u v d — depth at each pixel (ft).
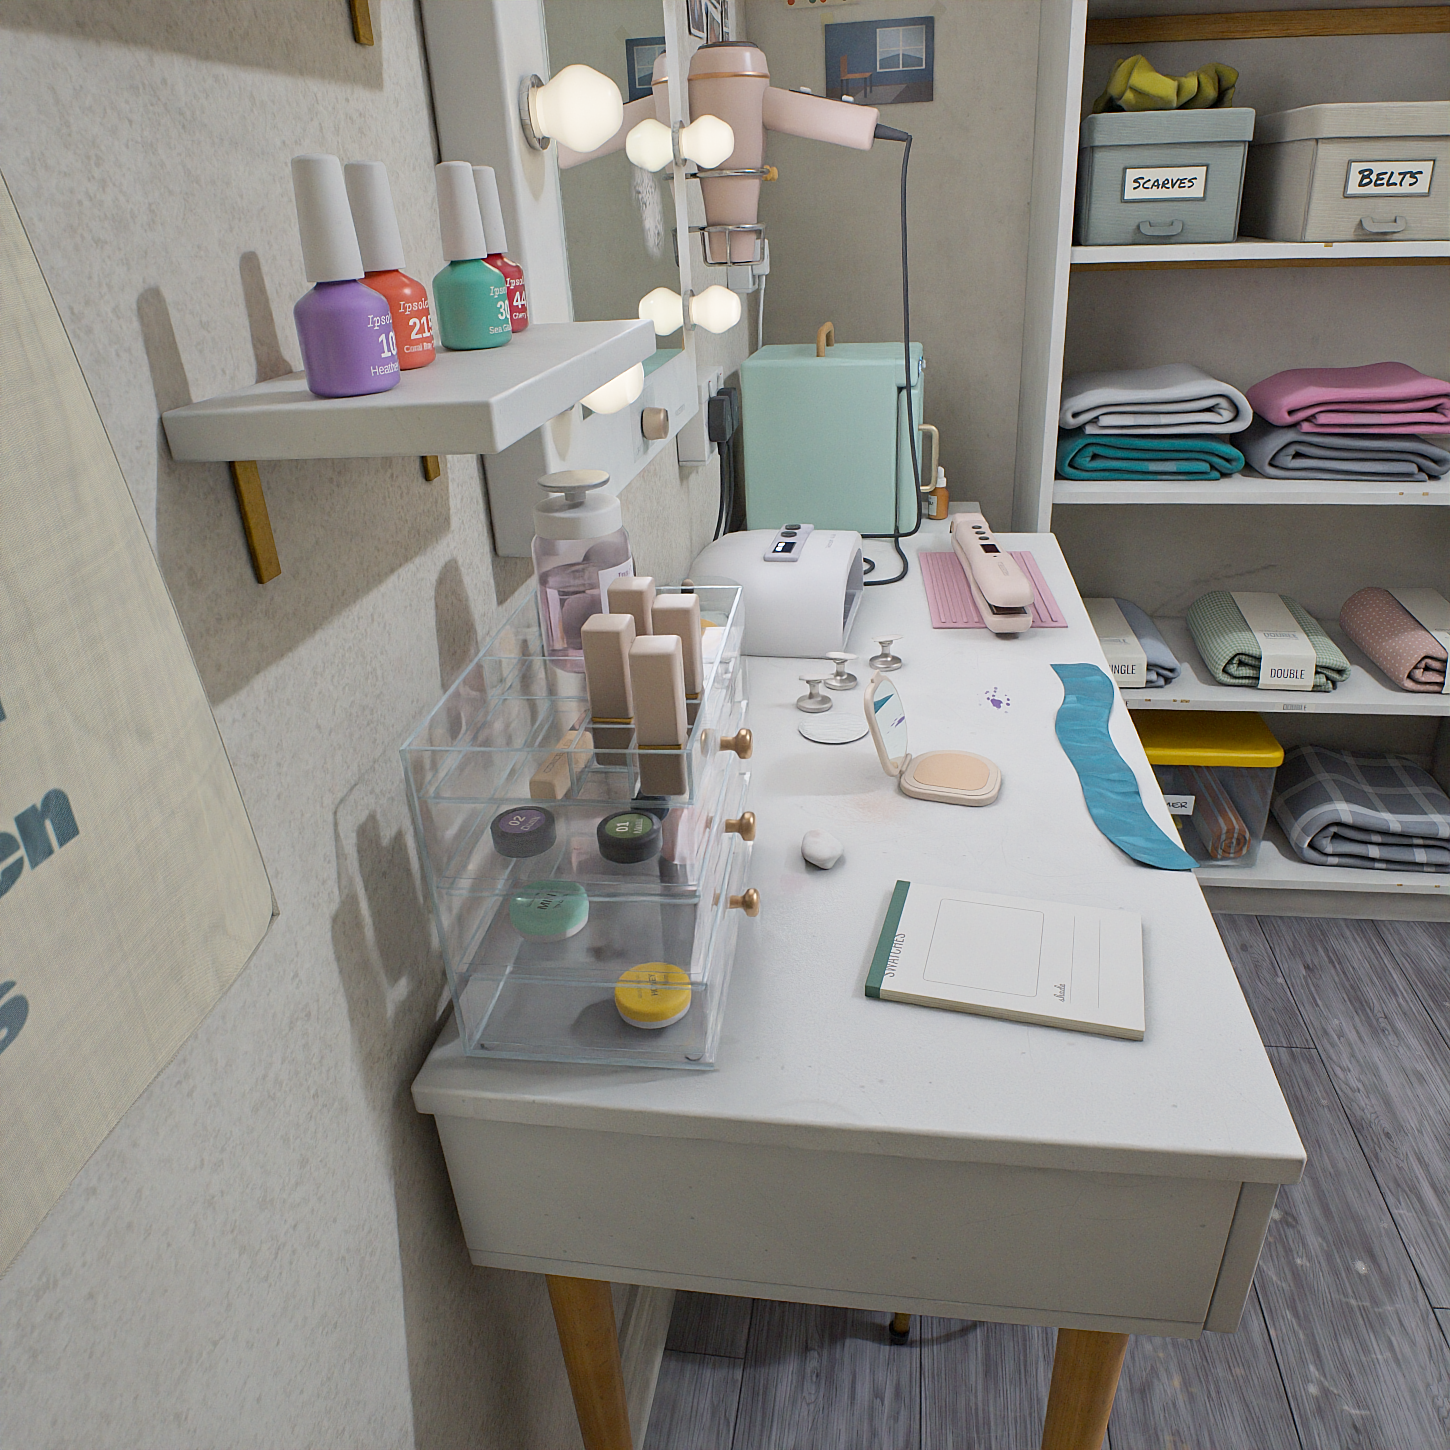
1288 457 5.061
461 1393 2.140
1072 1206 1.727
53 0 1.017
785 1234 1.863
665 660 1.482
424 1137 1.956
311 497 1.533
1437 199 4.301
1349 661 5.738
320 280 1.170
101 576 0.949
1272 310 5.632
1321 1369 3.642
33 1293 1.038
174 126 1.207
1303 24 4.992
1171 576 6.354
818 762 2.762
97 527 0.948
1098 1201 1.713
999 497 6.310
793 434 4.850
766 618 3.358
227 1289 1.361
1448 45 4.975
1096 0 4.614
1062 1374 2.094
